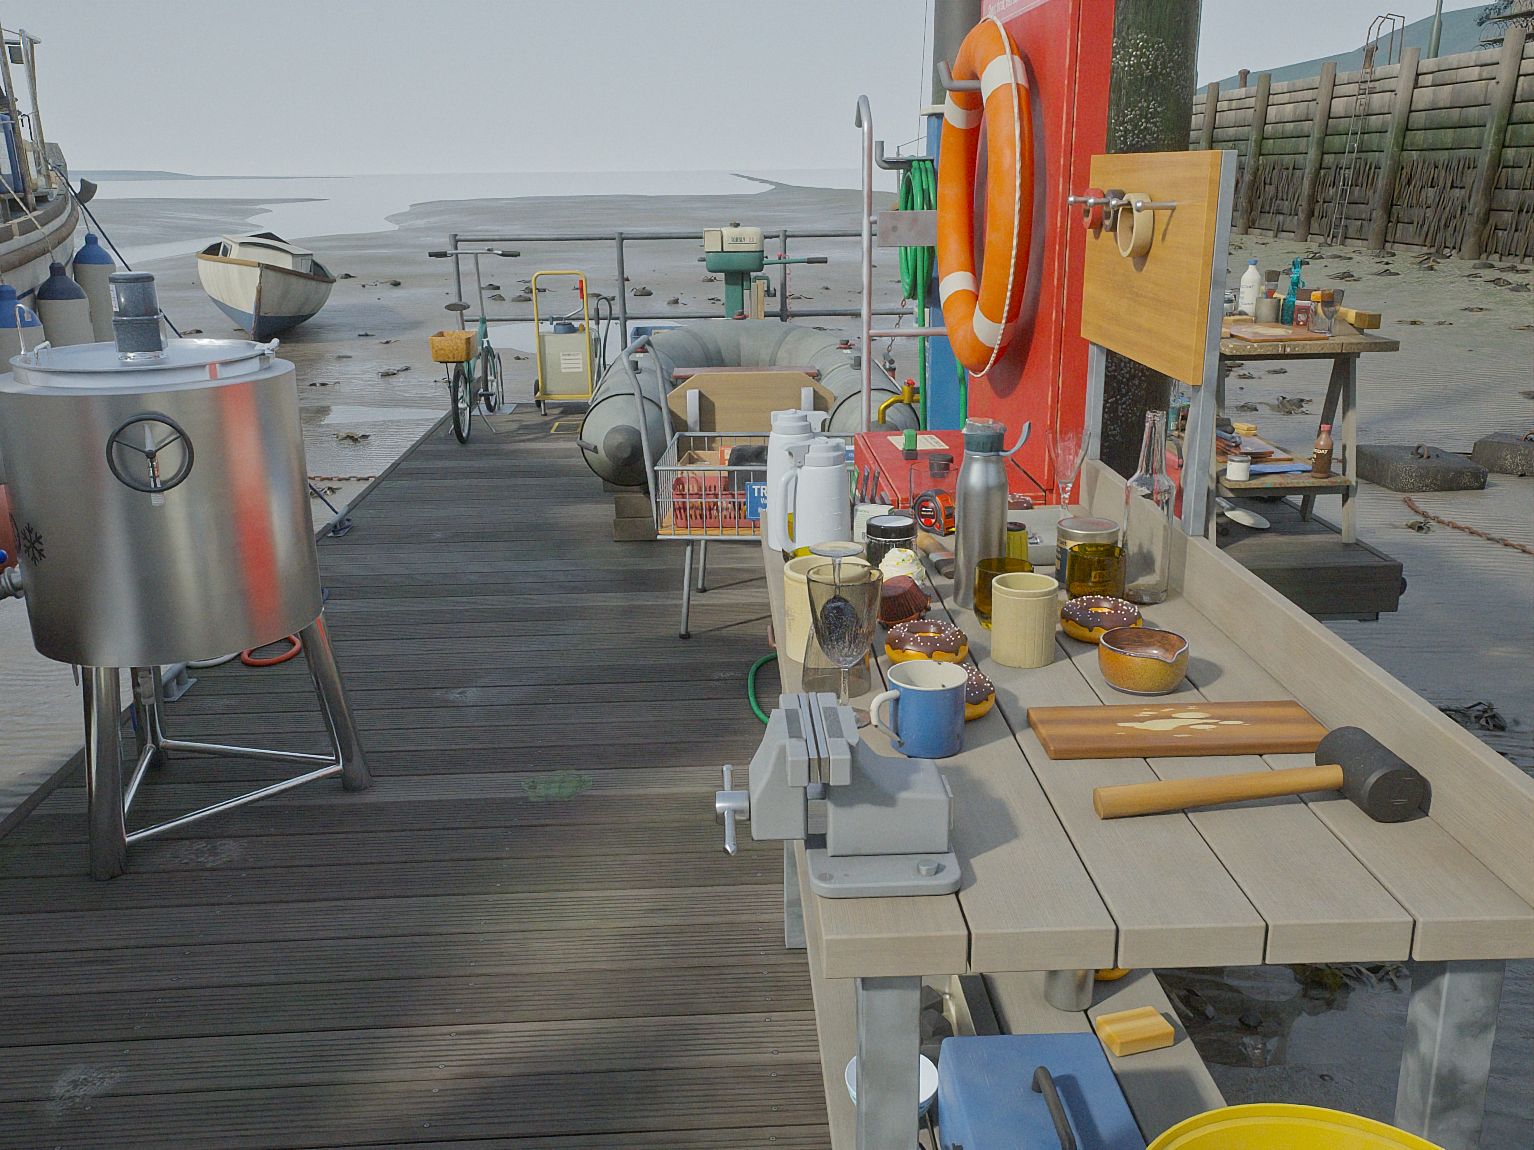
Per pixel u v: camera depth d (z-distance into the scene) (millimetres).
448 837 3048
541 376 8168
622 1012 2408
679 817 3124
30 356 2914
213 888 2851
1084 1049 1639
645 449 4155
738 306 8149
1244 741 1393
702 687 3907
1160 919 1097
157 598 2781
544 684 3948
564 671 4046
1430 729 1255
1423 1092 1186
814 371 5834
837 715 1189
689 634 4321
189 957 2604
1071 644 1727
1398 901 1130
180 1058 2311
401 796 3252
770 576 2031
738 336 6780
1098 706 1485
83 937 2680
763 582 4892
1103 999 1990
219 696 3894
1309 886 1146
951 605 1884
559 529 5650
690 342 6626
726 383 5177
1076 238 2369
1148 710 1473
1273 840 1224
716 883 2835
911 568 1869
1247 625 1675
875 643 1739
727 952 2586
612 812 3153
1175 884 1150
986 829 1249
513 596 4768
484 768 3397
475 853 2975
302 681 3997
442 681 3981
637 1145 2084
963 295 2905
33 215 4380
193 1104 2196
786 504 1896
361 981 2514
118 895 2832
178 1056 2316
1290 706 1480
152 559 2758
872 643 1744
